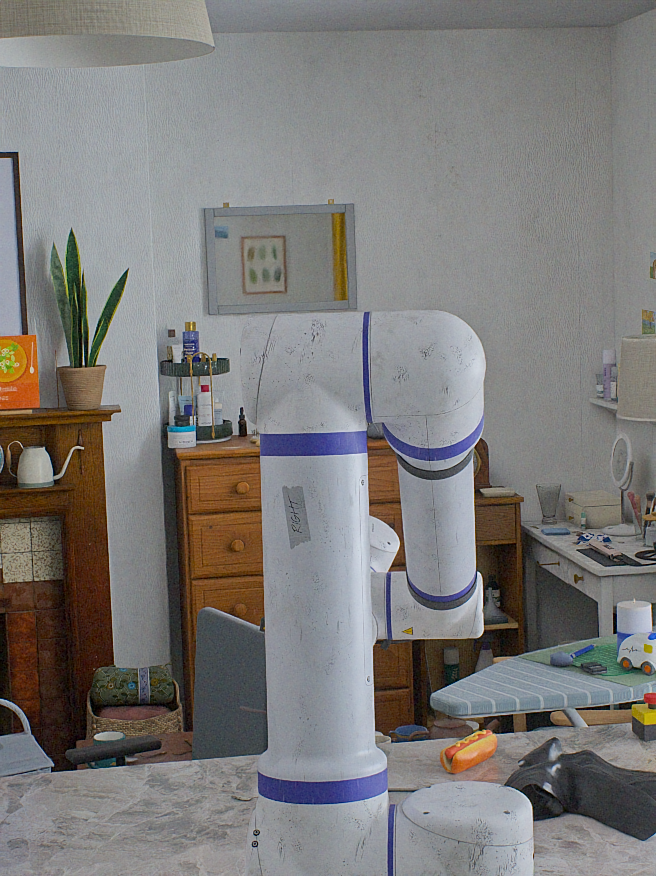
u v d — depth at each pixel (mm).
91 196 5689
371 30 6006
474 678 3531
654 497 5835
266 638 2022
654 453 5915
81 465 5701
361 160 6056
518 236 6176
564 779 2829
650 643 3509
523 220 6172
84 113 5656
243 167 5994
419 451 2055
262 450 2010
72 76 5637
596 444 6307
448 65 6069
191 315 6021
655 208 5778
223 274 6007
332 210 6030
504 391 6230
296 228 6030
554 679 3501
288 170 6020
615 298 6246
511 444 6256
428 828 1961
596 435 6303
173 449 5769
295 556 1975
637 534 5908
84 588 5750
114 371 5763
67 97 5642
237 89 5961
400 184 6088
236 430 6090
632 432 6135
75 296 5572
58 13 2081
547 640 6359
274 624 1998
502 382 6225
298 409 1968
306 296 6062
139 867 2636
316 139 6023
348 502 1982
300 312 6081
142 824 2832
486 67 6091
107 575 5758
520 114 6129
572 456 6297
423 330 1963
